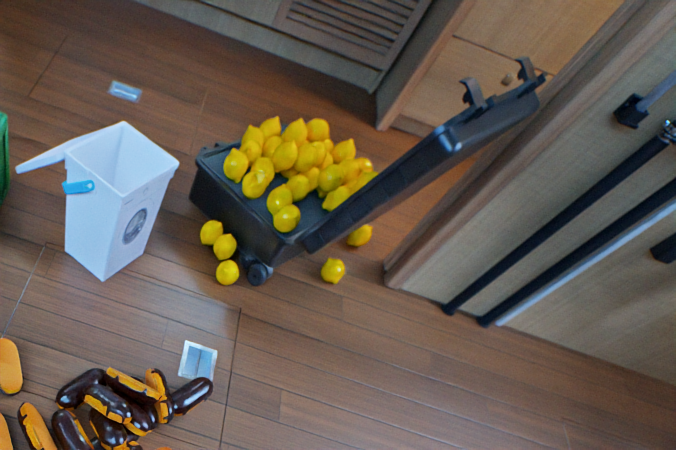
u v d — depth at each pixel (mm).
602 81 824
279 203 1057
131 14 1705
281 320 1162
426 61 1491
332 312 1213
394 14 1590
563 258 1108
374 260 1347
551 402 1229
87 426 922
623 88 835
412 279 1280
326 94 1735
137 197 923
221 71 1653
